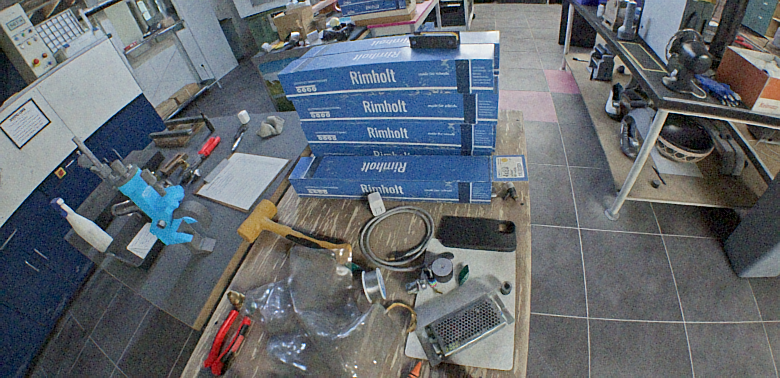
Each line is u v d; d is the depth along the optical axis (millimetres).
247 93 3621
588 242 1330
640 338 956
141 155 1059
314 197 750
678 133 1420
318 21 2056
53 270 1422
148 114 2186
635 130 1431
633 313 1036
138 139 2122
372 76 585
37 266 1304
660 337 930
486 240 559
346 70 589
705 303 949
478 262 543
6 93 1254
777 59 682
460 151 675
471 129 620
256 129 1078
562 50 2942
